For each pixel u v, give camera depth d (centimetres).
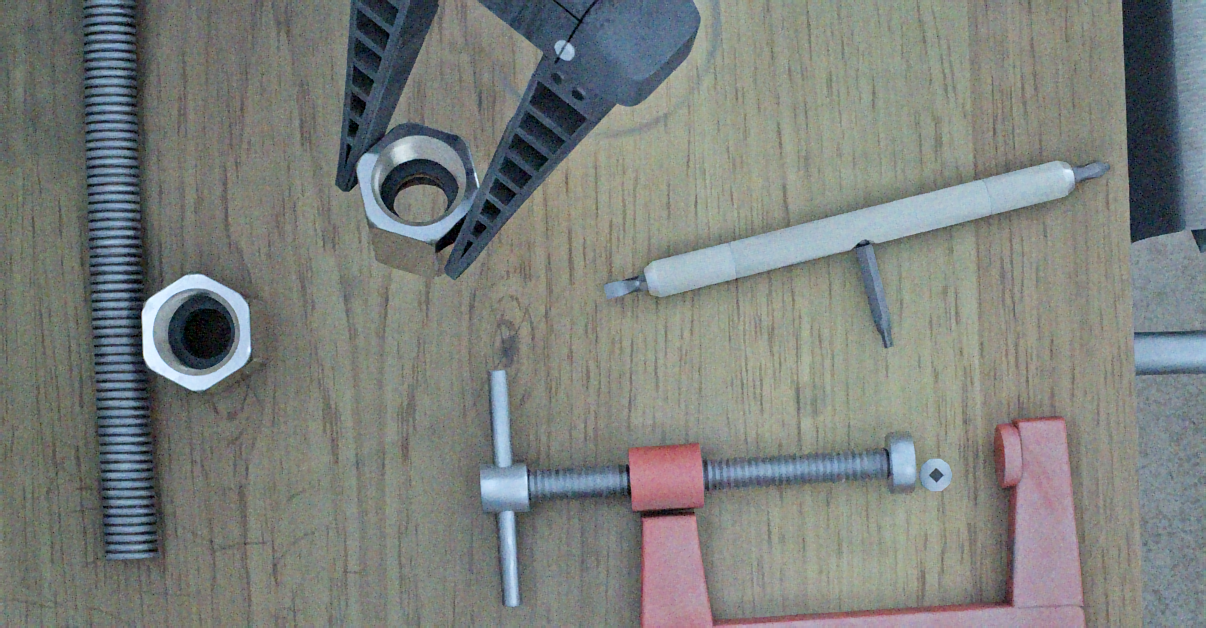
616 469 79.1
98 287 79.2
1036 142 80.9
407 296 80.8
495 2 61.3
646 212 80.9
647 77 60.7
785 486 80.5
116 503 78.9
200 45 81.2
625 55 60.2
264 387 80.7
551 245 80.9
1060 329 80.7
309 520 80.6
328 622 80.5
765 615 80.4
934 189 80.9
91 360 80.8
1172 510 166.1
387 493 80.6
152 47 81.2
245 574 80.5
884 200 80.9
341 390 80.7
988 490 80.5
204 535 80.6
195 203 81.0
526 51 81.1
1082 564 80.4
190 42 81.2
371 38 67.0
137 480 79.0
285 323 80.8
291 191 81.0
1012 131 80.9
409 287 80.8
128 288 79.3
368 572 80.5
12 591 80.5
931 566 80.4
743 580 80.4
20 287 80.9
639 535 80.5
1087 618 80.3
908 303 80.7
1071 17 81.0
